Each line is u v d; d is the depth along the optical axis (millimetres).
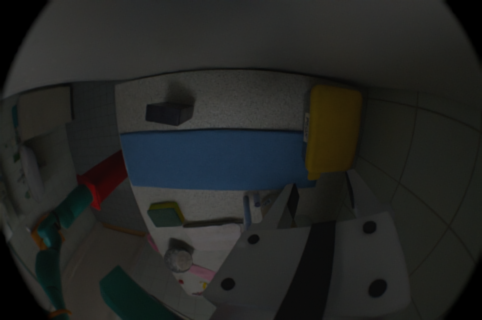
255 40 135
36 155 548
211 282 54
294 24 89
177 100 304
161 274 1148
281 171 372
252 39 132
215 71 288
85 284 676
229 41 139
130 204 1457
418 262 117
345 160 308
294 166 368
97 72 140
